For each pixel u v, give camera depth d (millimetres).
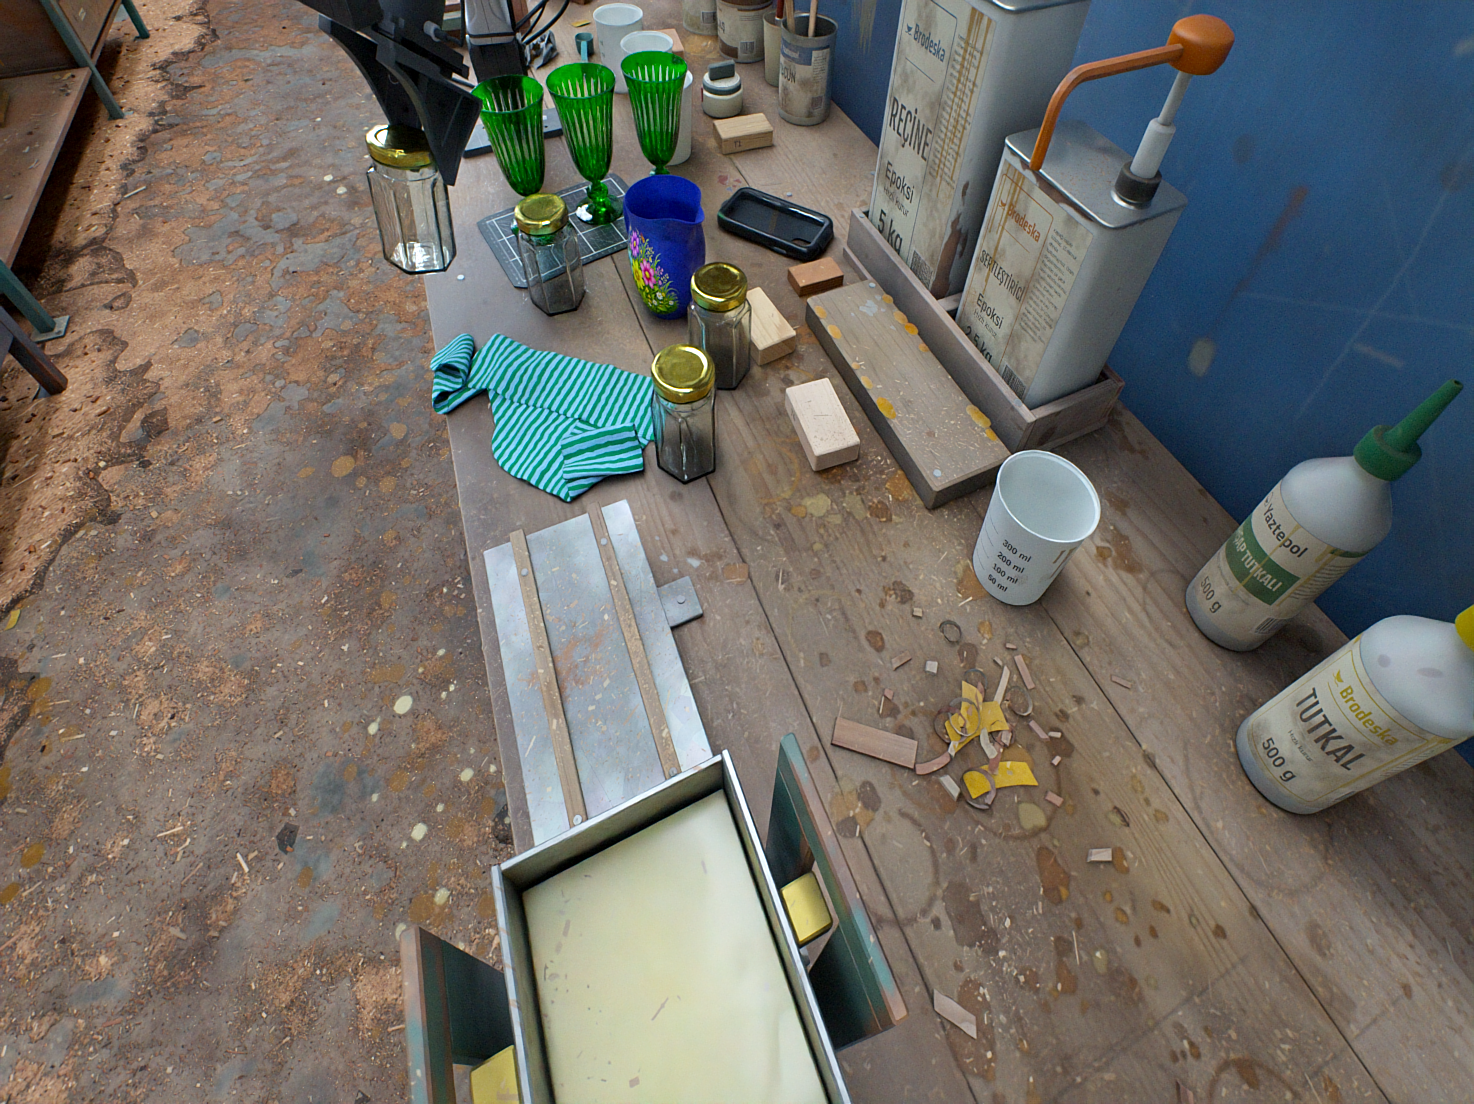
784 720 528
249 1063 1089
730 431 703
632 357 766
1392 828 492
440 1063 181
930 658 561
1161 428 748
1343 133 524
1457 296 486
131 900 1216
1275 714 484
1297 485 479
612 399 719
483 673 1480
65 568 1607
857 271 862
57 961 1161
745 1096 222
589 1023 232
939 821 487
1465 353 490
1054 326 599
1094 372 662
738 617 579
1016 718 533
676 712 448
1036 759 514
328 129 2865
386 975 1161
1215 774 511
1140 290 599
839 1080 206
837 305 778
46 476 1751
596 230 905
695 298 667
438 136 610
